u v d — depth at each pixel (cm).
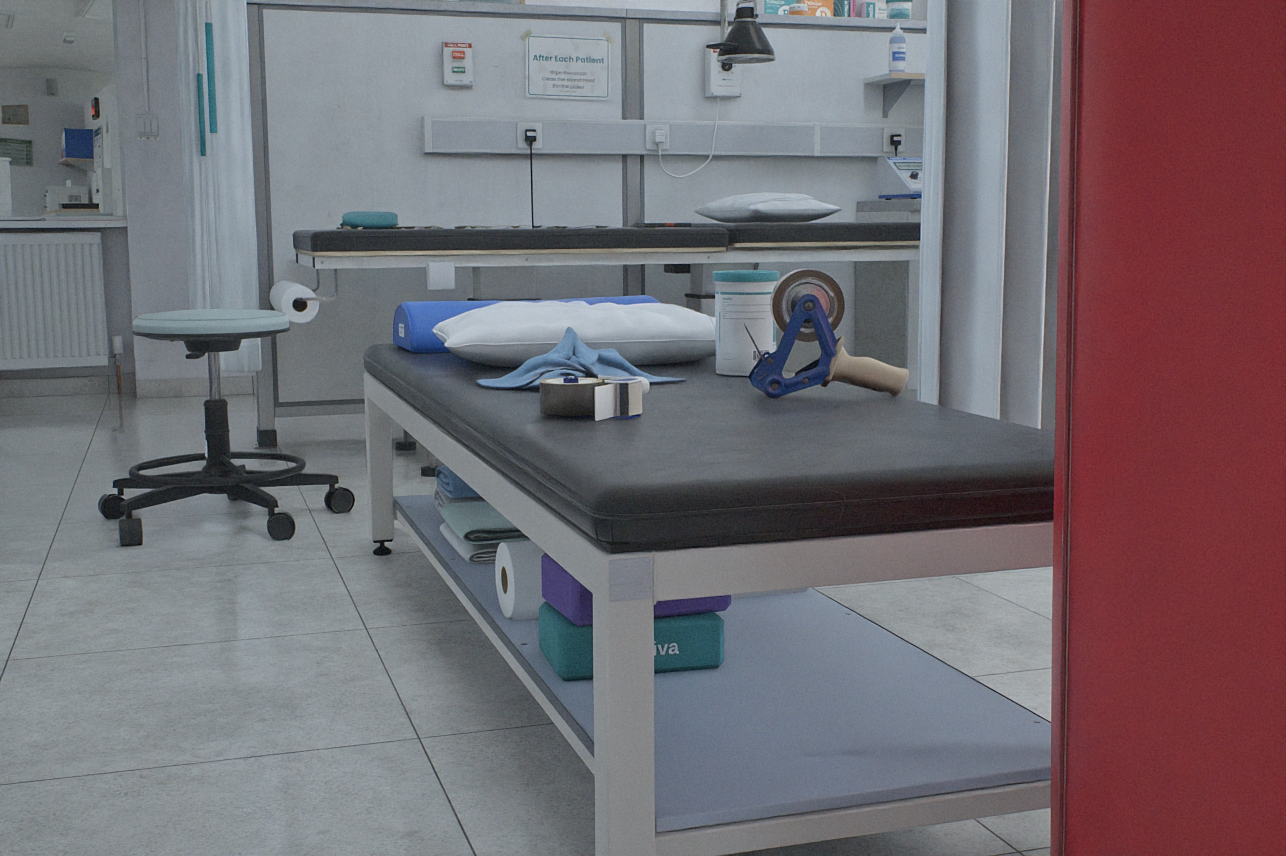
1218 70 110.5
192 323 337.0
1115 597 123.6
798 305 211.8
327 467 441.6
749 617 224.0
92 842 173.5
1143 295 117.7
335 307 481.9
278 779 192.9
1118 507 122.4
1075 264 126.7
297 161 472.3
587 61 496.2
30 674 238.8
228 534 346.4
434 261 414.6
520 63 490.1
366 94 476.2
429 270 407.0
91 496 396.3
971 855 168.5
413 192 484.8
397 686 231.5
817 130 519.9
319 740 207.4
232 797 186.9
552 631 195.4
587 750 173.9
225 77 436.7
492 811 181.9
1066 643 132.1
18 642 257.3
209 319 338.2
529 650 207.3
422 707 221.3
